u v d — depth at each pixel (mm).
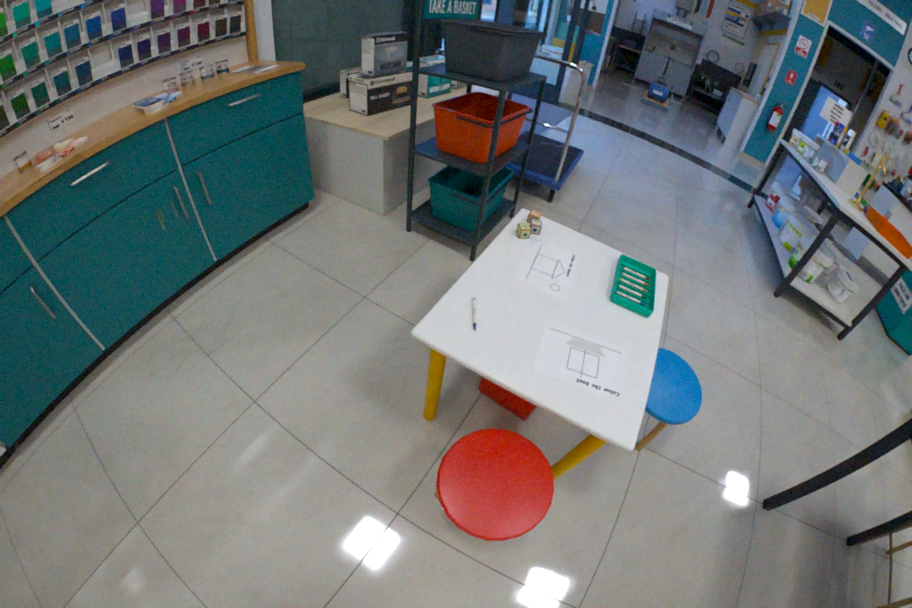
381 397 1144
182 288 1337
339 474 952
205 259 1325
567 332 779
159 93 1033
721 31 5294
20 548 465
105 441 853
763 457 1013
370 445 1027
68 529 602
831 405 1171
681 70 6043
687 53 5993
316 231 1705
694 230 2122
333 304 1396
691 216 2262
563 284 886
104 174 781
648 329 807
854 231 2640
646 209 2211
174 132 943
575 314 820
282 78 1213
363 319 1359
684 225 2146
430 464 1004
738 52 5354
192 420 987
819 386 1258
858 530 684
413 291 1482
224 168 1209
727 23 5067
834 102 1571
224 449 944
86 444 822
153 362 1104
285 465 946
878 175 2576
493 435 793
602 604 714
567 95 3923
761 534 797
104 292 938
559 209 2045
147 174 927
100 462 799
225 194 1273
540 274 904
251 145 1267
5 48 392
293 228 1710
